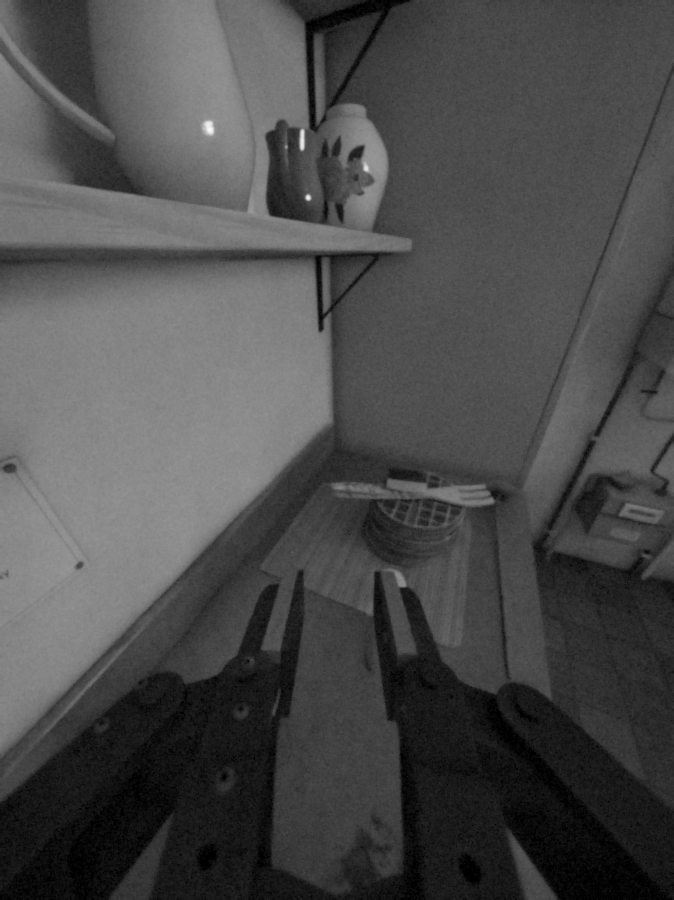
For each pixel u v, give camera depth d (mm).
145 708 62
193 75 205
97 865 55
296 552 635
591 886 52
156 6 190
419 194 607
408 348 763
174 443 436
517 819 60
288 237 255
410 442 893
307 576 586
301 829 329
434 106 539
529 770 58
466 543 643
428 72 522
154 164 224
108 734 58
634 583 1500
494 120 518
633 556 1515
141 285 351
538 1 443
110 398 345
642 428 1243
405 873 54
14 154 241
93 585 370
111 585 391
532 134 509
